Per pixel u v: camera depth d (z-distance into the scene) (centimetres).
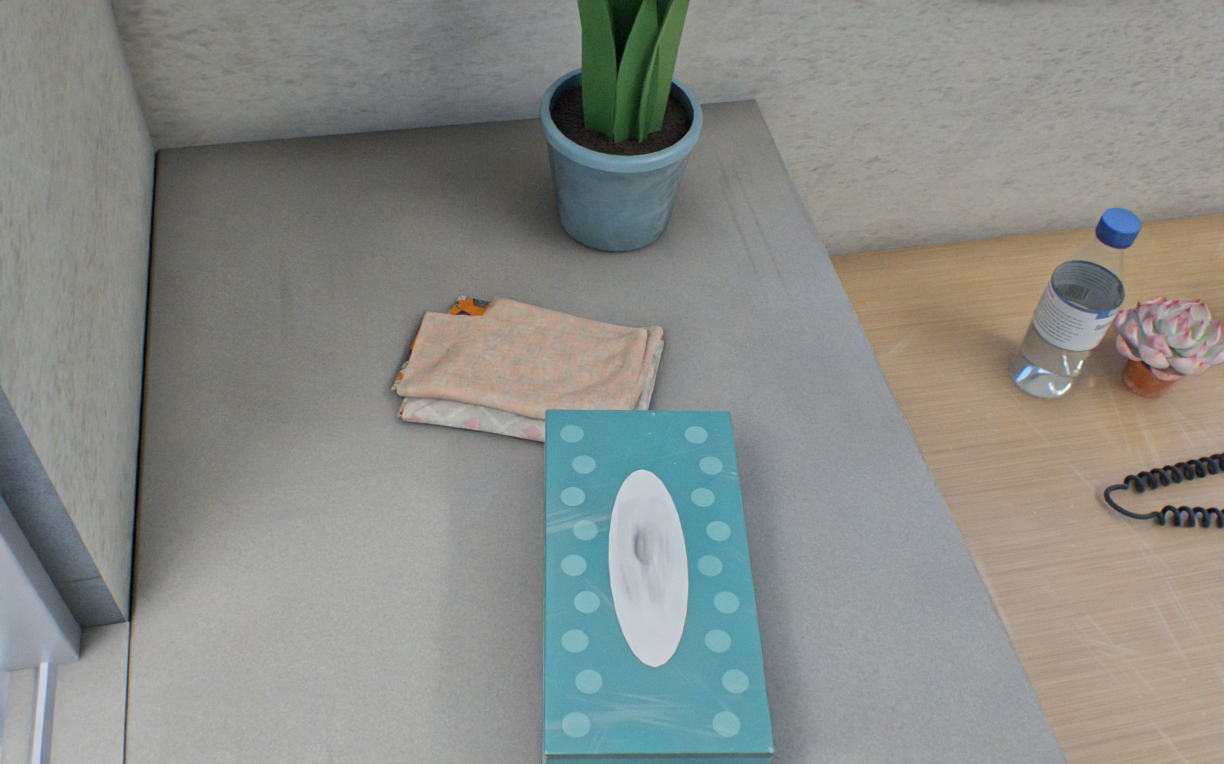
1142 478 106.7
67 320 64.8
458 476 77.1
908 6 101.4
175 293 86.5
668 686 61.5
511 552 73.5
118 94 85.5
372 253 90.3
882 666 69.8
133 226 85.2
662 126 86.8
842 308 89.0
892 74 106.8
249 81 94.0
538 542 74.1
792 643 70.4
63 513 60.4
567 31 96.4
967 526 102.3
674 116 87.8
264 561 72.3
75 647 66.9
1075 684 93.0
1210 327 108.7
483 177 96.8
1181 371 106.5
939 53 106.0
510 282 89.1
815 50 103.0
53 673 66.6
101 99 79.8
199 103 94.6
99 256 73.9
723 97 104.9
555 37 96.6
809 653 70.1
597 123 85.3
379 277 88.7
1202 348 106.0
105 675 66.9
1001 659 70.4
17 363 55.2
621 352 82.2
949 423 109.8
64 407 62.1
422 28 93.5
